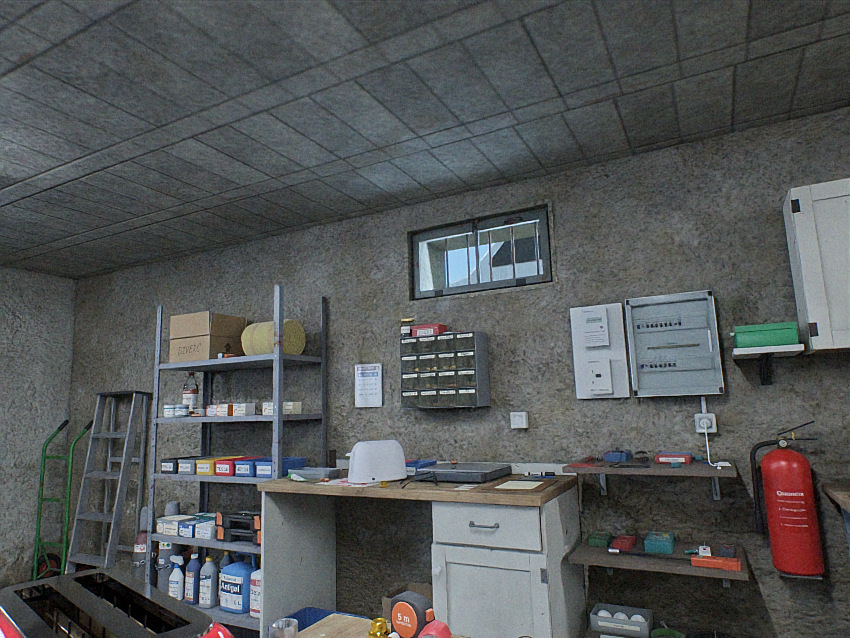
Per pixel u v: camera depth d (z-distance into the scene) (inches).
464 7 62.26
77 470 166.59
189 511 142.08
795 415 84.67
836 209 77.55
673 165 97.46
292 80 74.96
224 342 131.26
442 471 96.87
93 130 86.37
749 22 66.23
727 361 89.70
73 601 20.49
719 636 81.84
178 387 150.19
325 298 129.64
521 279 109.26
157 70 71.87
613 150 98.84
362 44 68.02
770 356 78.75
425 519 111.27
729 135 93.65
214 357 128.13
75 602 20.37
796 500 77.60
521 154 99.28
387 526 115.44
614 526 94.55
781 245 88.40
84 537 161.36
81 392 170.42
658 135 93.77
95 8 60.65
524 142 94.77
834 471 81.47
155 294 159.67
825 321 76.25
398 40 67.49
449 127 88.89
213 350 128.07
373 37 66.80
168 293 156.84
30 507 160.42
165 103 79.53
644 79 77.30
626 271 99.09
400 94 79.11
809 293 77.53
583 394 98.72
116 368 163.91
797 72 76.77
